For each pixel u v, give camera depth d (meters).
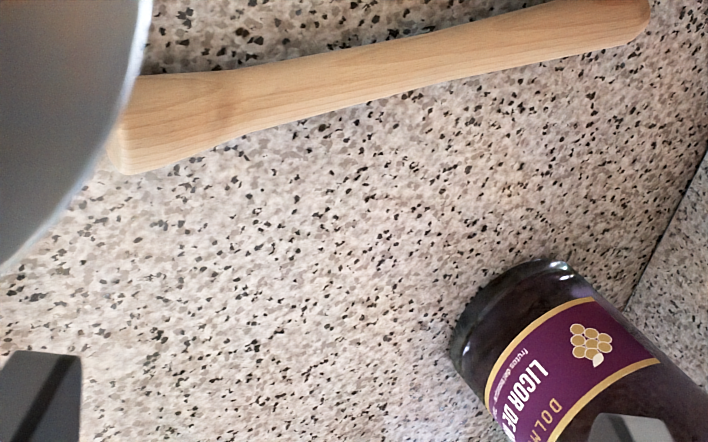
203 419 0.386
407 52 0.301
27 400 0.095
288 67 0.284
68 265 0.306
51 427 0.097
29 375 0.099
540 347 0.397
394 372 0.435
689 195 0.465
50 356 0.103
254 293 0.357
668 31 0.389
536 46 0.323
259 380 0.389
